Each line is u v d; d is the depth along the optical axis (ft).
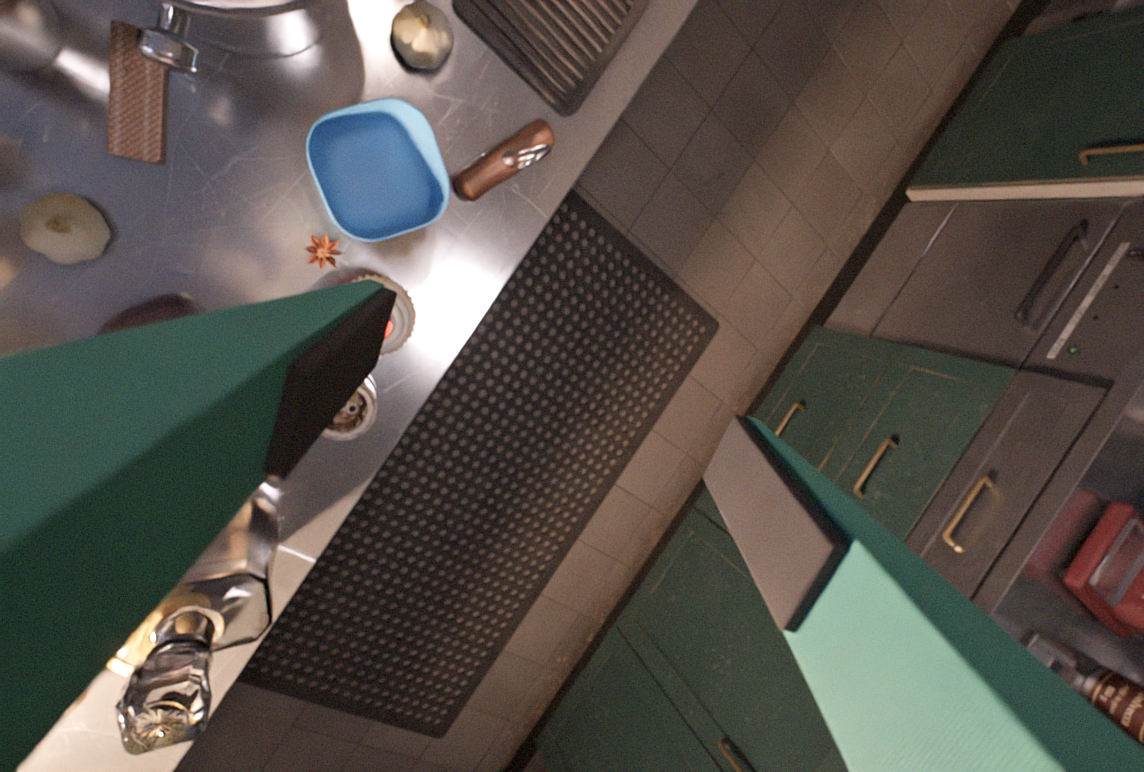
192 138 1.482
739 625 4.768
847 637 0.180
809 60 5.529
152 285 1.524
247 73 1.493
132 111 1.398
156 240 1.504
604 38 1.796
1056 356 4.147
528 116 1.785
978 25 6.218
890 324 5.351
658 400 5.774
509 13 1.689
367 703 5.374
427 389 1.870
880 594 0.174
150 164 1.462
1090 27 5.211
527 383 5.194
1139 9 4.931
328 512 1.843
